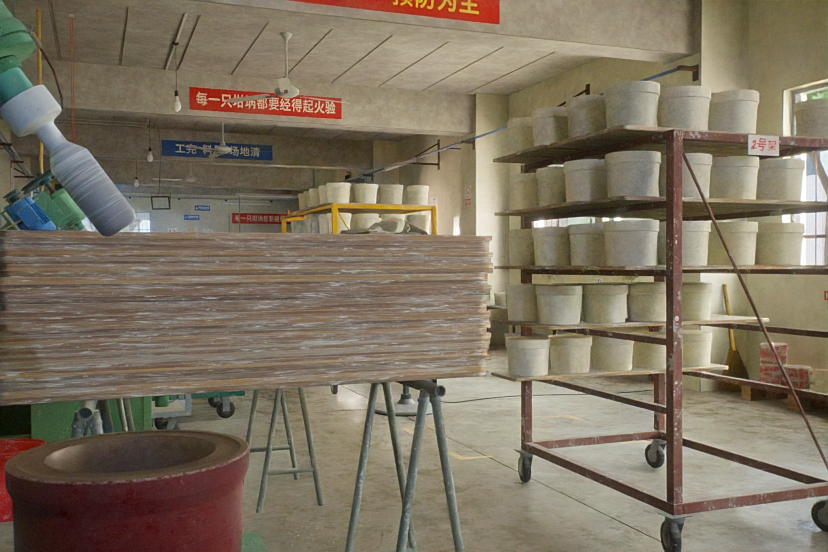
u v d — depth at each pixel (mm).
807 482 3286
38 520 865
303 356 2066
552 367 3776
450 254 2212
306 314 2072
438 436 2166
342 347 2106
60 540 855
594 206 3193
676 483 2881
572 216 3478
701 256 3018
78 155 931
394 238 2157
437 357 2201
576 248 3196
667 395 2901
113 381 1907
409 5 5846
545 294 3408
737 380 3642
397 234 2161
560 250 3383
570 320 3400
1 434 4103
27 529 877
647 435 4116
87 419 1802
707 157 3011
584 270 3396
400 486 2517
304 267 2066
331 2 5641
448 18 5955
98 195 937
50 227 3972
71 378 1873
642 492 3040
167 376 1950
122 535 854
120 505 847
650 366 3879
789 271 3366
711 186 3145
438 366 2204
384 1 5778
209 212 19878
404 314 2168
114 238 1904
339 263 2099
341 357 2101
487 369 2259
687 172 3000
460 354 2221
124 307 1915
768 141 3011
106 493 843
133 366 1922
